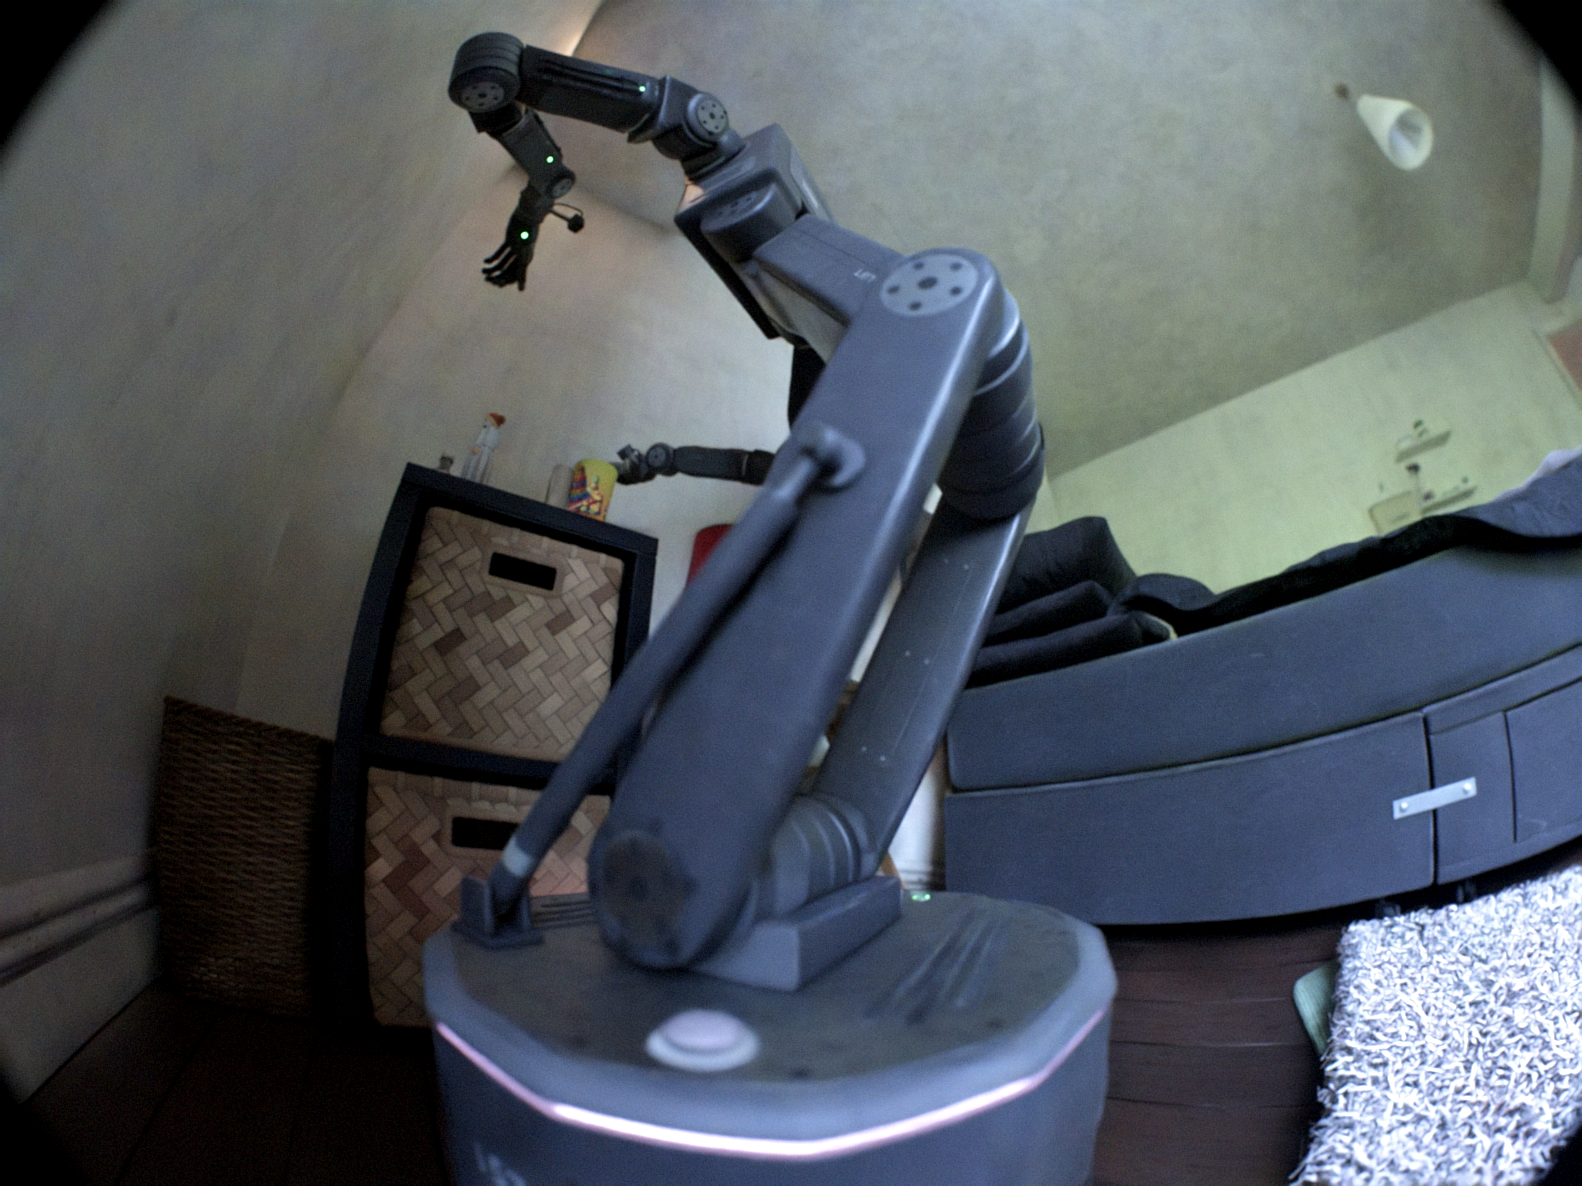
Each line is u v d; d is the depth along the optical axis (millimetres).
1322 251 1257
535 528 706
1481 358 932
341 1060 269
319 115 229
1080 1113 162
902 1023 193
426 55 330
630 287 1517
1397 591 467
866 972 271
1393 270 1107
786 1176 110
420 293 1003
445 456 708
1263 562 2191
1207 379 2299
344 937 366
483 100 331
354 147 348
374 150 404
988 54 980
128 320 128
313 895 398
